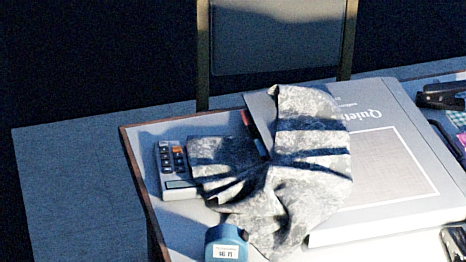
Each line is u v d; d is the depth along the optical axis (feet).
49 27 10.760
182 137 5.159
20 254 7.590
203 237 4.478
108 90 9.698
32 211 8.070
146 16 11.086
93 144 8.926
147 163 4.947
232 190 4.591
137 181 4.817
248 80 9.983
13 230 7.829
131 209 8.150
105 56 10.271
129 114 9.378
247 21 6.581
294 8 6.614
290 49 6.812
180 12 11.208
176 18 11.077
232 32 6.605
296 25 6.706
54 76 9.880
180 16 11.123
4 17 10.913
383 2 11.665
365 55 10.539
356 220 4.400
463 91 5.383
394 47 10.722
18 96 9.530
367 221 4.398
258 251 4.412
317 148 4.835
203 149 4.956
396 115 5.164
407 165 4.778
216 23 6.541
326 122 5.054
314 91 5.134
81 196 8.269
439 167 4.779
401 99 5.315
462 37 10.993
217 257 4.269
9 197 8.186
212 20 6.536
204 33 6.575
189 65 10.189
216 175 4.757
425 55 10.599
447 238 4.393
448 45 10.817
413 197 4.562
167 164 4.847
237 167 4.813
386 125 5.077
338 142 4.855
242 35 6.640
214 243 4.200
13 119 9.185
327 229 4.342
